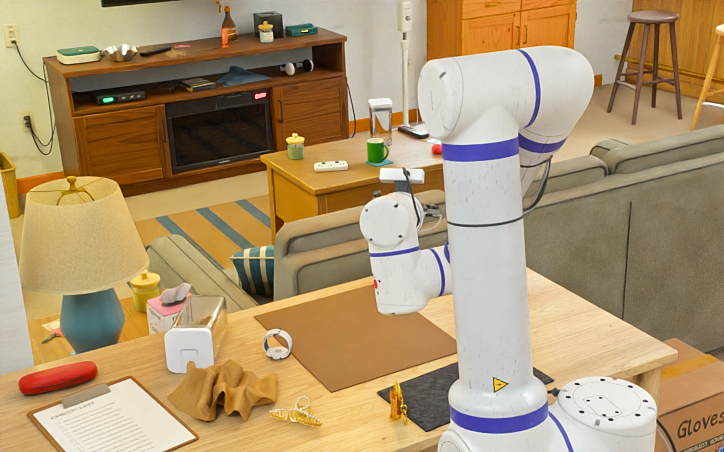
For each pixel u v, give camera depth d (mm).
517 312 1541
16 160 5570
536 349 2290
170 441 1989
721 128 3441
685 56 7043
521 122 1506
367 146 4471
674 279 3392
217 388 2075
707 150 3372
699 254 3414
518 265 1531
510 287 1527
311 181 4294
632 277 3286
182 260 3150
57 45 5482
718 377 2992
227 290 2933
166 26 5735
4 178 5170
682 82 7103
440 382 2160
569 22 6614
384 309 1958
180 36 5792
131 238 2478
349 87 6440
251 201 5396
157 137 5453
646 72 6723
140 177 5471
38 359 2635
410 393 2122
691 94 7048
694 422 2904
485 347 1544
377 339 2348
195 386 2097
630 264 3259
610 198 3135
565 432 1618
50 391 2192
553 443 1602
